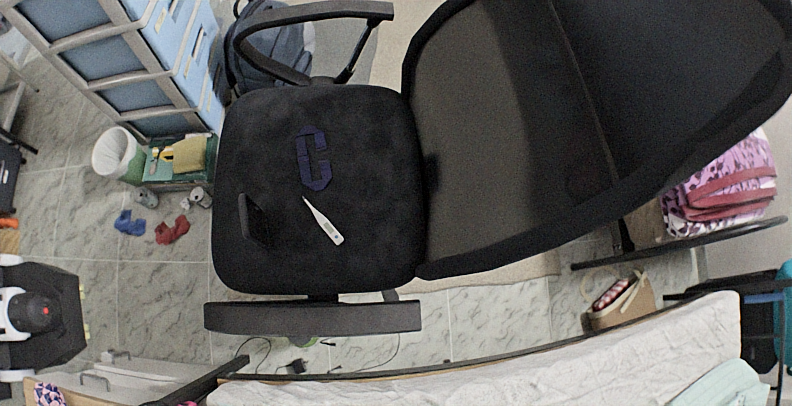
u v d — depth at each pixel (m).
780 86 0.091
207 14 0.963
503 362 0.805
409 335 1.132
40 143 1.126
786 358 0.548
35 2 0.394
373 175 0.705
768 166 0.672
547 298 1.221
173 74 0.797
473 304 1.185
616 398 0.657
